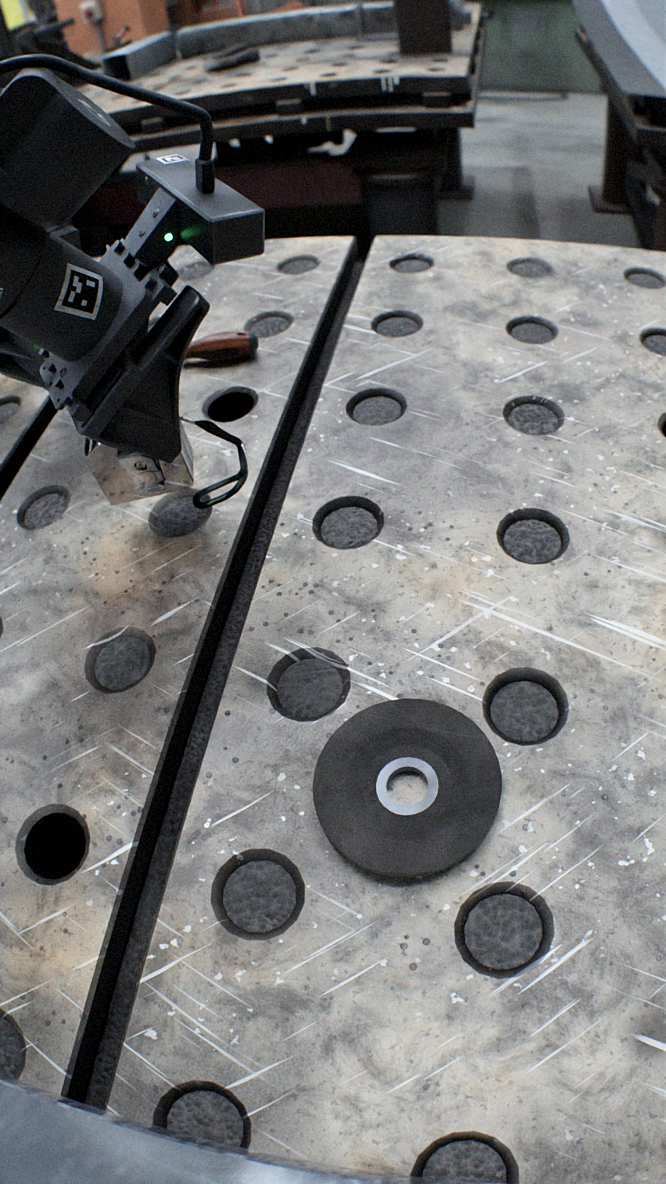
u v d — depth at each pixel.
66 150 0.262
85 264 0.335
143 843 0.377
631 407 0.535
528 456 0.512
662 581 0.431
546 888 0.328
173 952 0.329
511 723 0.393
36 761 0.406
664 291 0.643
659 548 0.447
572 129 3.195
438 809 0.356
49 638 0.463
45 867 0.393
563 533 0.467
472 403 0.556
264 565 0.478
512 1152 0.250
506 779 0.368
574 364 0.576
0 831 0.379
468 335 0.617
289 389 0.595
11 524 0.540
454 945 0.318
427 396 0.568
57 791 0.392
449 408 0.555
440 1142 0.260
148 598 0.474
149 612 0.466
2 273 0.298
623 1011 0.283
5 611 0.483
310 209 2.708
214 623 0.466
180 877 0.355
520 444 0.521
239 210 0.314
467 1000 0.300
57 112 0.251
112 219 1.896
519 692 0.404
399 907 0.333
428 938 0.321
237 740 0.402
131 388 0.371
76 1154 0.245
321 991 0.311
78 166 0.271
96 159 0.273
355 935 0.327
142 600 0.473
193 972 0.322
